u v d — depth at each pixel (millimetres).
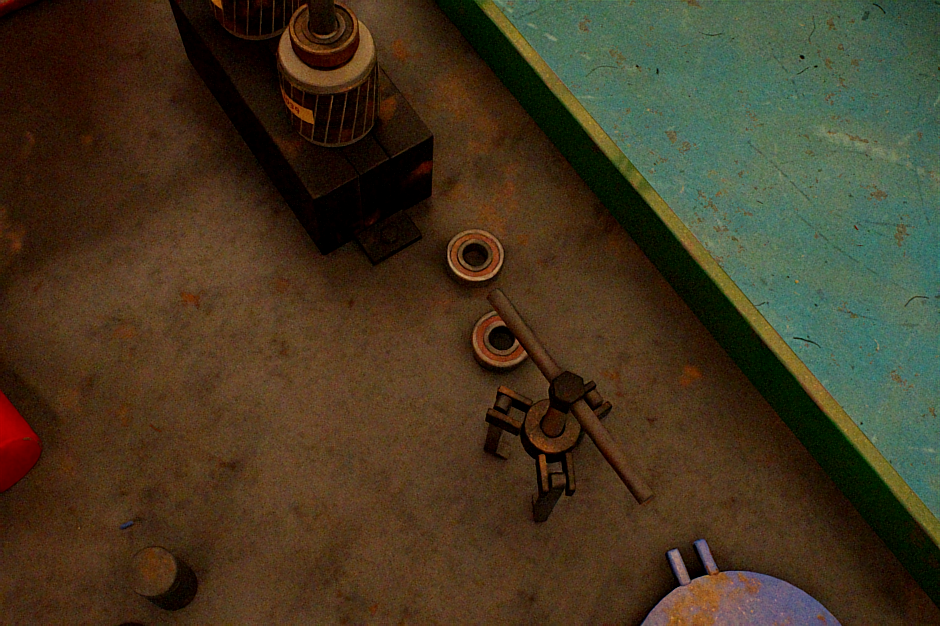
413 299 654
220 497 592
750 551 594
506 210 686
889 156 1721
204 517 586
